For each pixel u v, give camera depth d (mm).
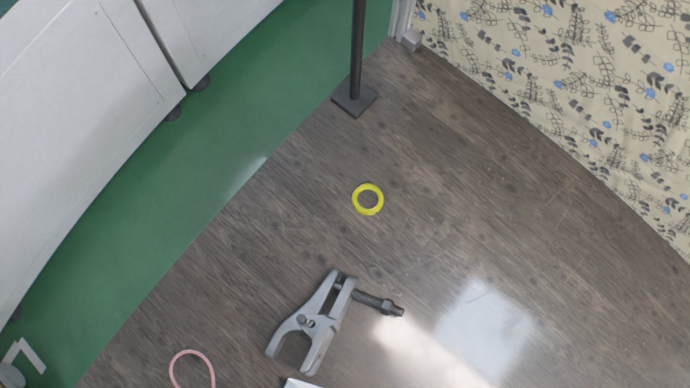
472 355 703
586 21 550
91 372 662
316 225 753
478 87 840
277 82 1699
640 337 716
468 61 810
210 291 715
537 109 779
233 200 759
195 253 731
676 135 572
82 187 1337
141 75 1280
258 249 738
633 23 492
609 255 758
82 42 986
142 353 679
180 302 707
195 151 1609
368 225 757
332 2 1818
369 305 690
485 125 818
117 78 1193
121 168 1579
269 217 754
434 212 768
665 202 697
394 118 813
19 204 1095
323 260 738
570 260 753
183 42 1354
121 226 1518
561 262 752
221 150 1614
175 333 692
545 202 781
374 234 753
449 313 721
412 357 699
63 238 1383
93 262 1476
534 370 698
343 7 1812
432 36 822
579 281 743
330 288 697
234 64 1716
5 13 725
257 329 702
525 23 637
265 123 1650
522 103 797
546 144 813
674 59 481
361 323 712
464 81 842
